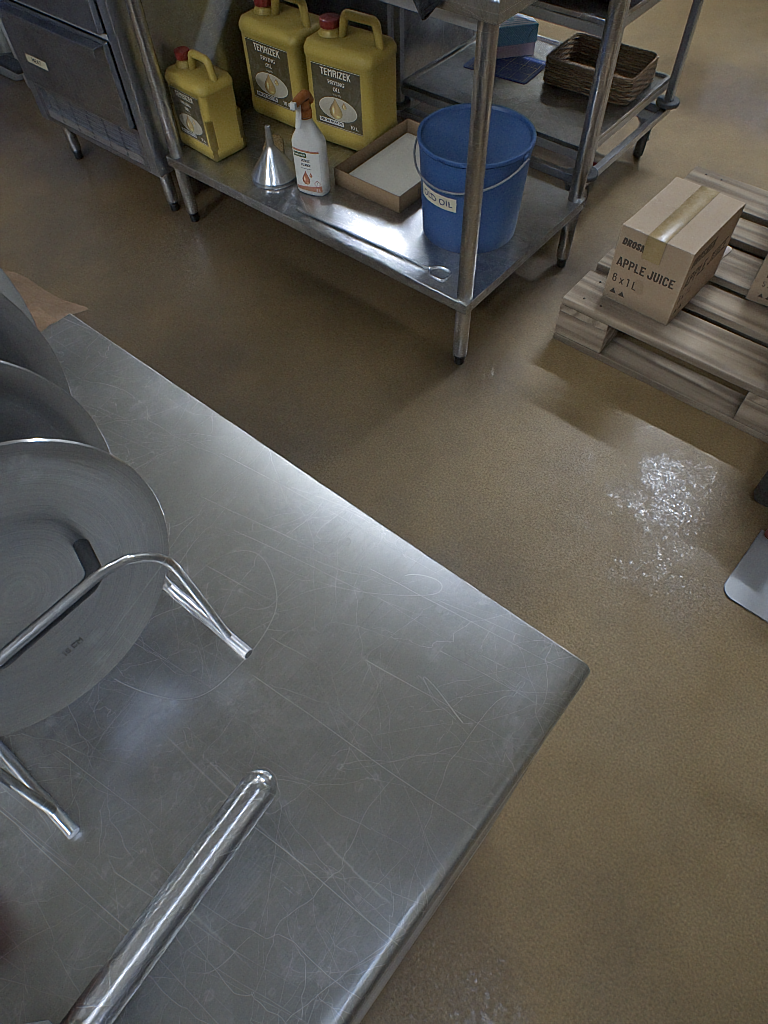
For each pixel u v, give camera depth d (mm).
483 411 1803
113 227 2290
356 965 383
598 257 2144
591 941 1148
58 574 423
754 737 1325
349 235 1874
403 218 1911
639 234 1642
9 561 395
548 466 1698
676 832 1236
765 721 1342
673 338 1732
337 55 1904
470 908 1178
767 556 1538
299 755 447
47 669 443
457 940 1153
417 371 1889
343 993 376
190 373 1905
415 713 460
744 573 1516
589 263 2129
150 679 478
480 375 1875
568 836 1237
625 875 1201
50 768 446
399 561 525
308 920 396
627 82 2080
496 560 1555
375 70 1908
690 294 1776
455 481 1679
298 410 1820
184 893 362
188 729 458
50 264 2188
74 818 429
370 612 502
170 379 1894
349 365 1908
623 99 2119
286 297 2073
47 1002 377
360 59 1876
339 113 2037
